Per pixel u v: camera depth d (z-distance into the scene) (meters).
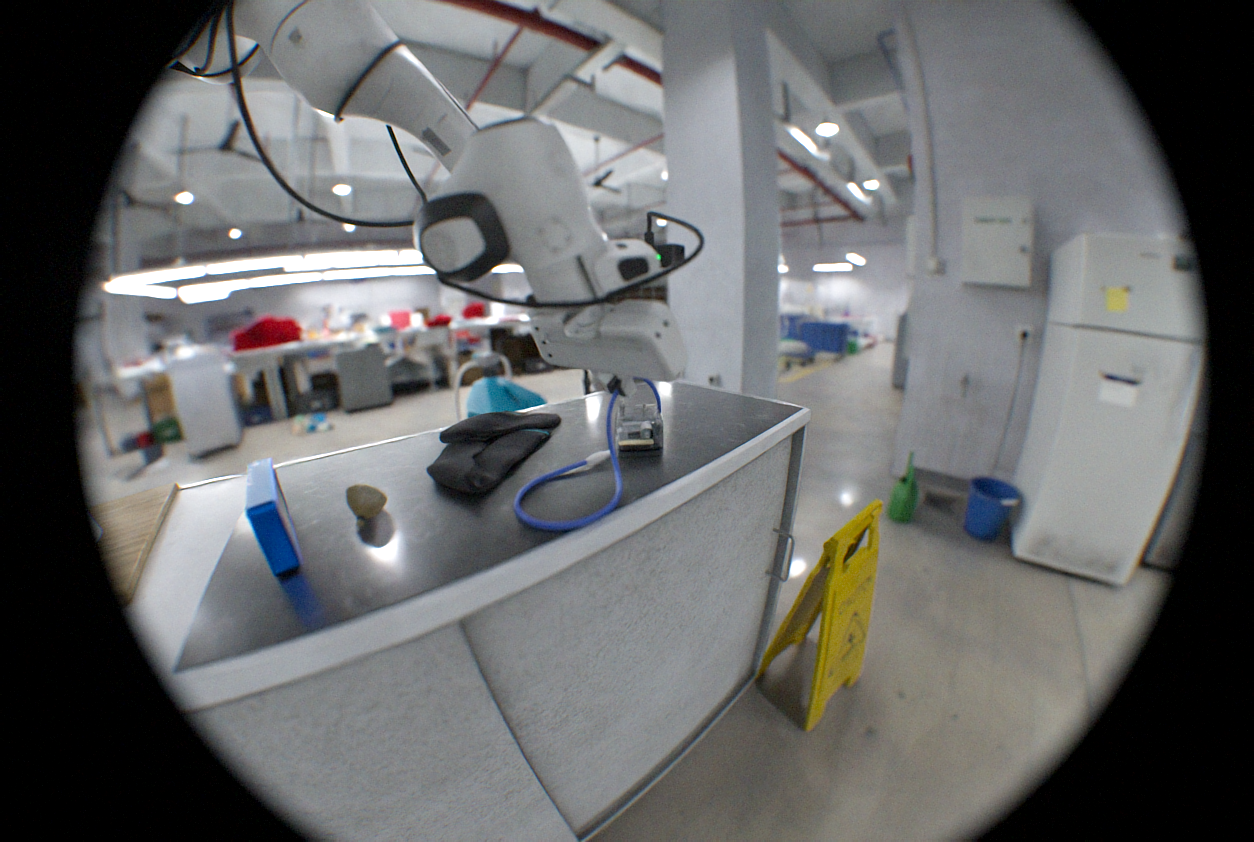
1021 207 1.118
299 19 0.141
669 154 2.626
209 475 1.743
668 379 0.351
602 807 0.449
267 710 0.119
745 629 0.689
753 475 0.551
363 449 0.454
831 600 0.630
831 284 10.567
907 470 1.696
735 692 0.745
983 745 0.450
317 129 4.239
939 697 0.633
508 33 3.282
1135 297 0.612
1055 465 0.904
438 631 0.212
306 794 0.121
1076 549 0.816
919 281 1.703
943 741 0.509
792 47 3.023
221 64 0.152
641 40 2.416
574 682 0.344
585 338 0.356
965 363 1.575
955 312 1.578
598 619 0.355
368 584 0.207
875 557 0.724
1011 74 1.002
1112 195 0.813
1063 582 0.826
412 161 5.873
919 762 0.482
